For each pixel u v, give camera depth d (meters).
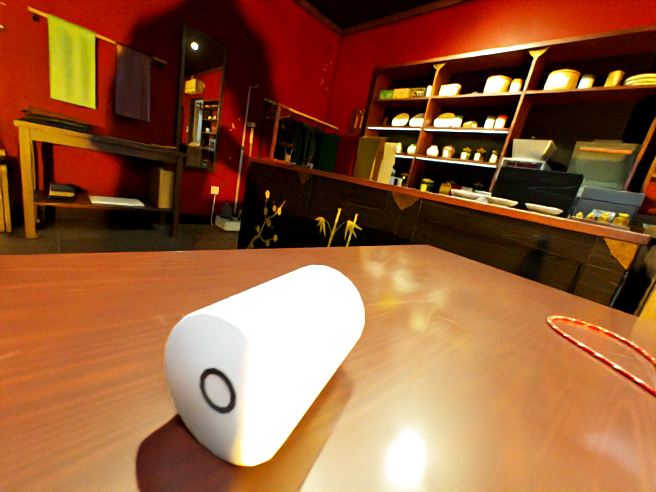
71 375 0.120
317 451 0.110
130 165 2.599
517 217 0.766
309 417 0.124
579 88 1.871
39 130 1.800
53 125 1.844
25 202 1.855
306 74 3.542
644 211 1.851
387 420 0.131
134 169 2.630
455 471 0.114
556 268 0.716
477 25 2.536
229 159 3.213
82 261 0.221
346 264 0.363
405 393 0.152
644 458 0.142
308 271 0.147
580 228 0.674
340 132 3.779
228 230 3.125
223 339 0.089
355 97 3.575
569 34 2.091
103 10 2.175
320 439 0.115
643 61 1.828
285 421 0.083
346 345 0.129
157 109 2.606
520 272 0.772
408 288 0.322
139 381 0.124
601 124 1.976
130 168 2.606
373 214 1.123
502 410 0.155
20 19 1.923
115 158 2.509
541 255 0.737
